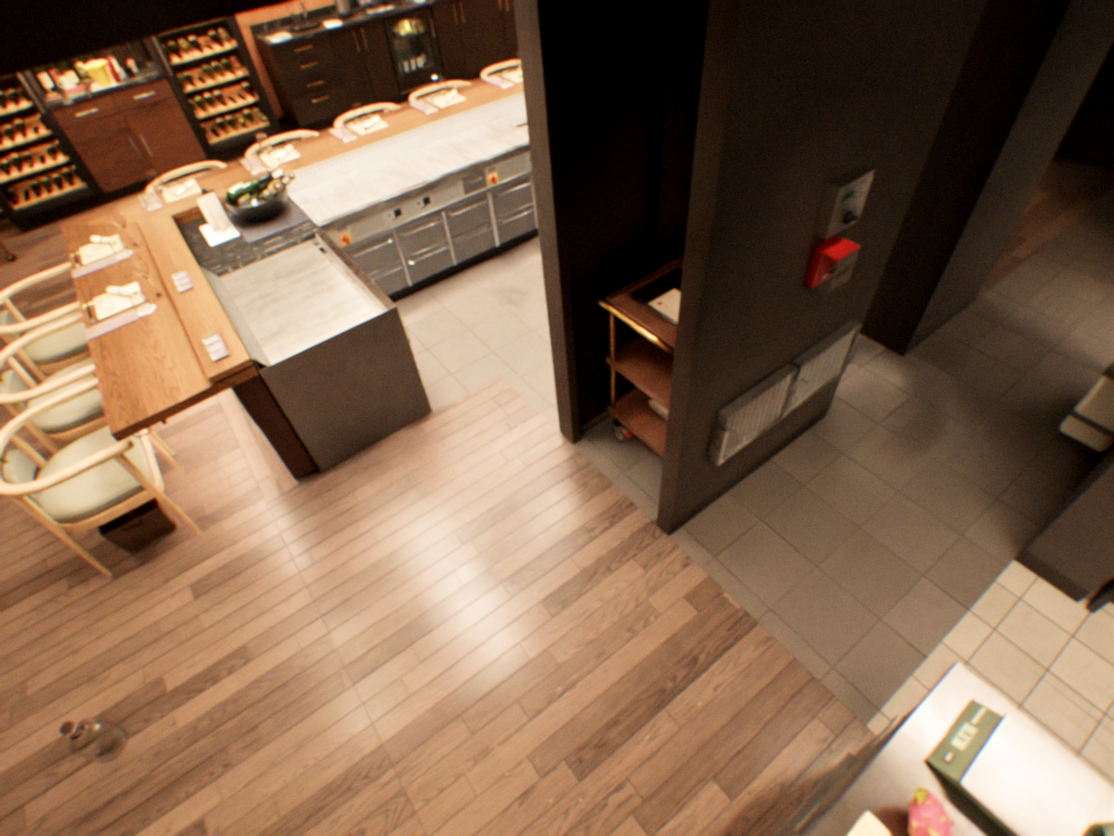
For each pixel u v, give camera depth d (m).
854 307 2.364
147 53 5.443
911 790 1.143
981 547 2.424
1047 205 4.148
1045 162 2.816
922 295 2.955
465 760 2.050
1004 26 2.151
